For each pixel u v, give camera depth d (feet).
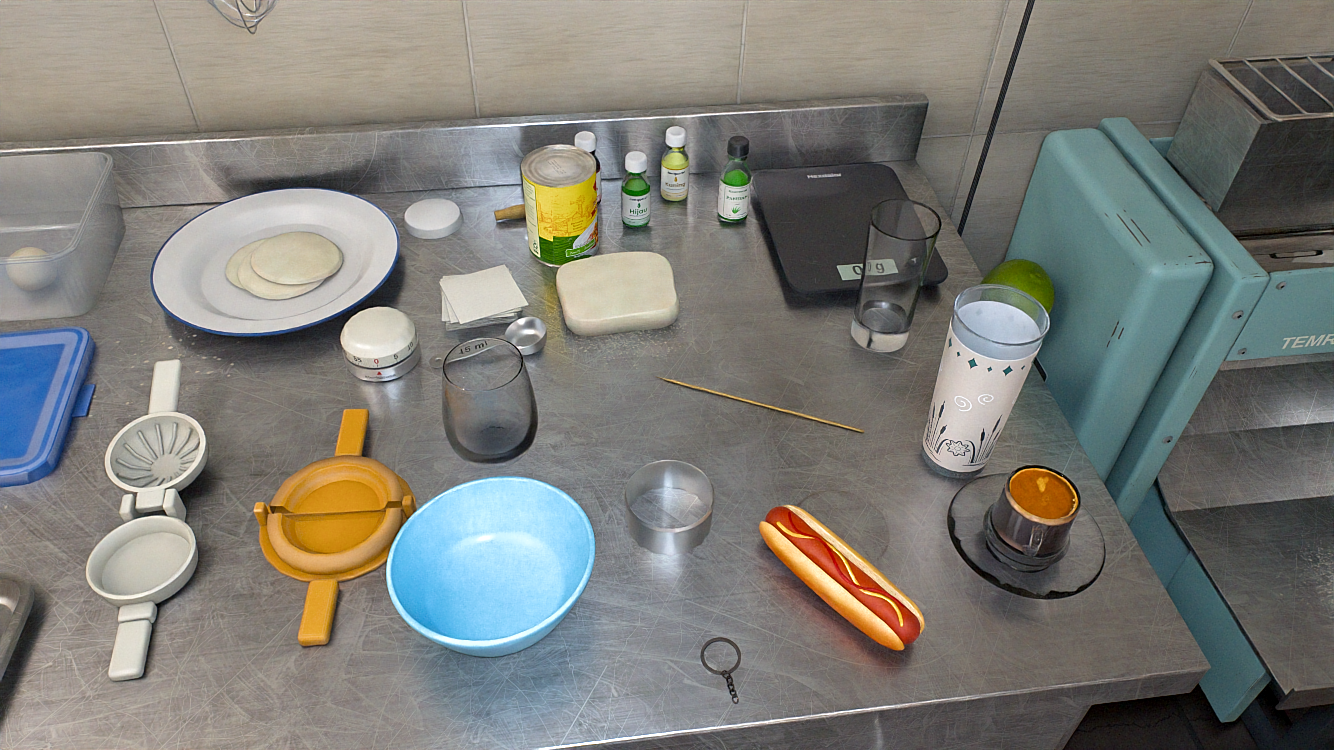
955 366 2.590
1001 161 4.223
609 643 2.453
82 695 2.334
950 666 2.429
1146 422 3.214
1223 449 3.429
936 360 3.194
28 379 3.004
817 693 2.371
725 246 3.595
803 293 3.349
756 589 2.572
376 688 2.358
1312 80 3.012
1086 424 3.205
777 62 3.756
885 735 2.505
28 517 2.689
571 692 2.360
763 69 3.768
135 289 3.359
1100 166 3.115
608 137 3.752
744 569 2.614
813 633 2.485
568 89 3.712
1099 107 4.104
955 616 2.528
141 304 3.306
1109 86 4.040
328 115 3.651
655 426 2.966
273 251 3.411
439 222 3.591
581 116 3.707
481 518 2.594
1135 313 2.882
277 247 3.428
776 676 2.400
